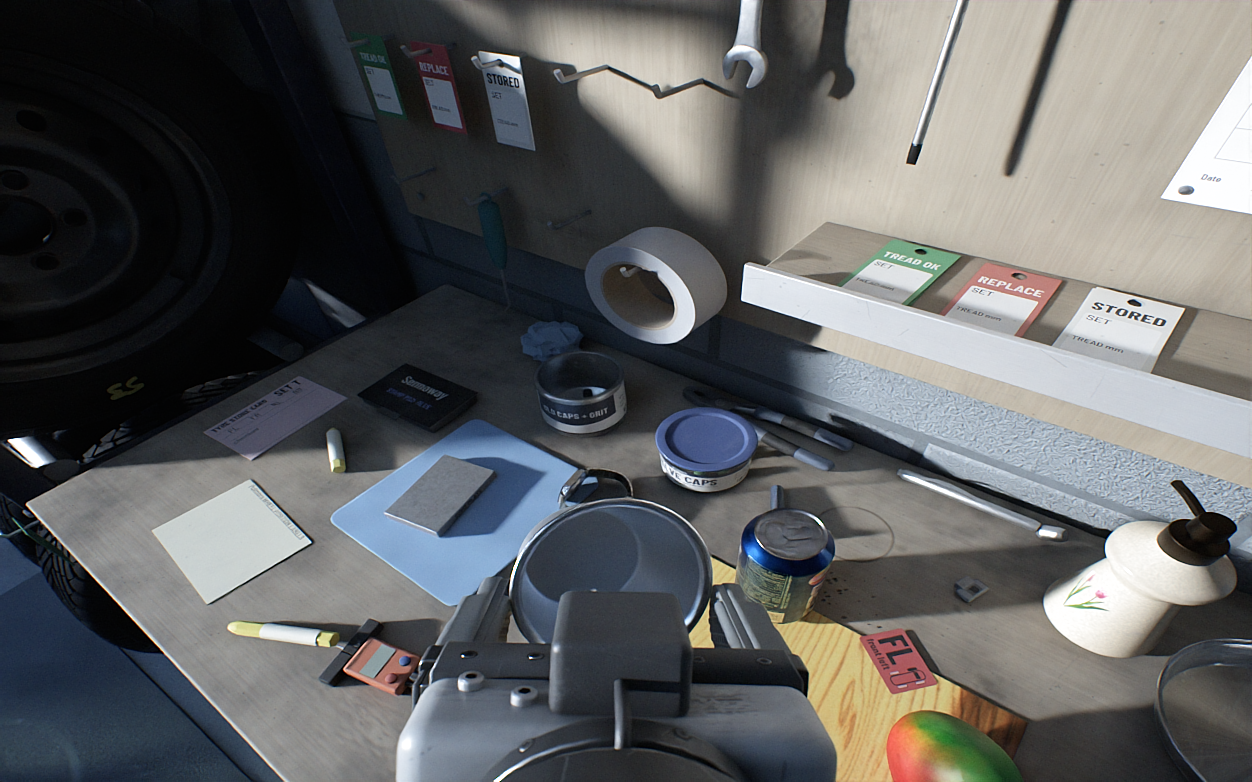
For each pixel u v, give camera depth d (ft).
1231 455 1.481
